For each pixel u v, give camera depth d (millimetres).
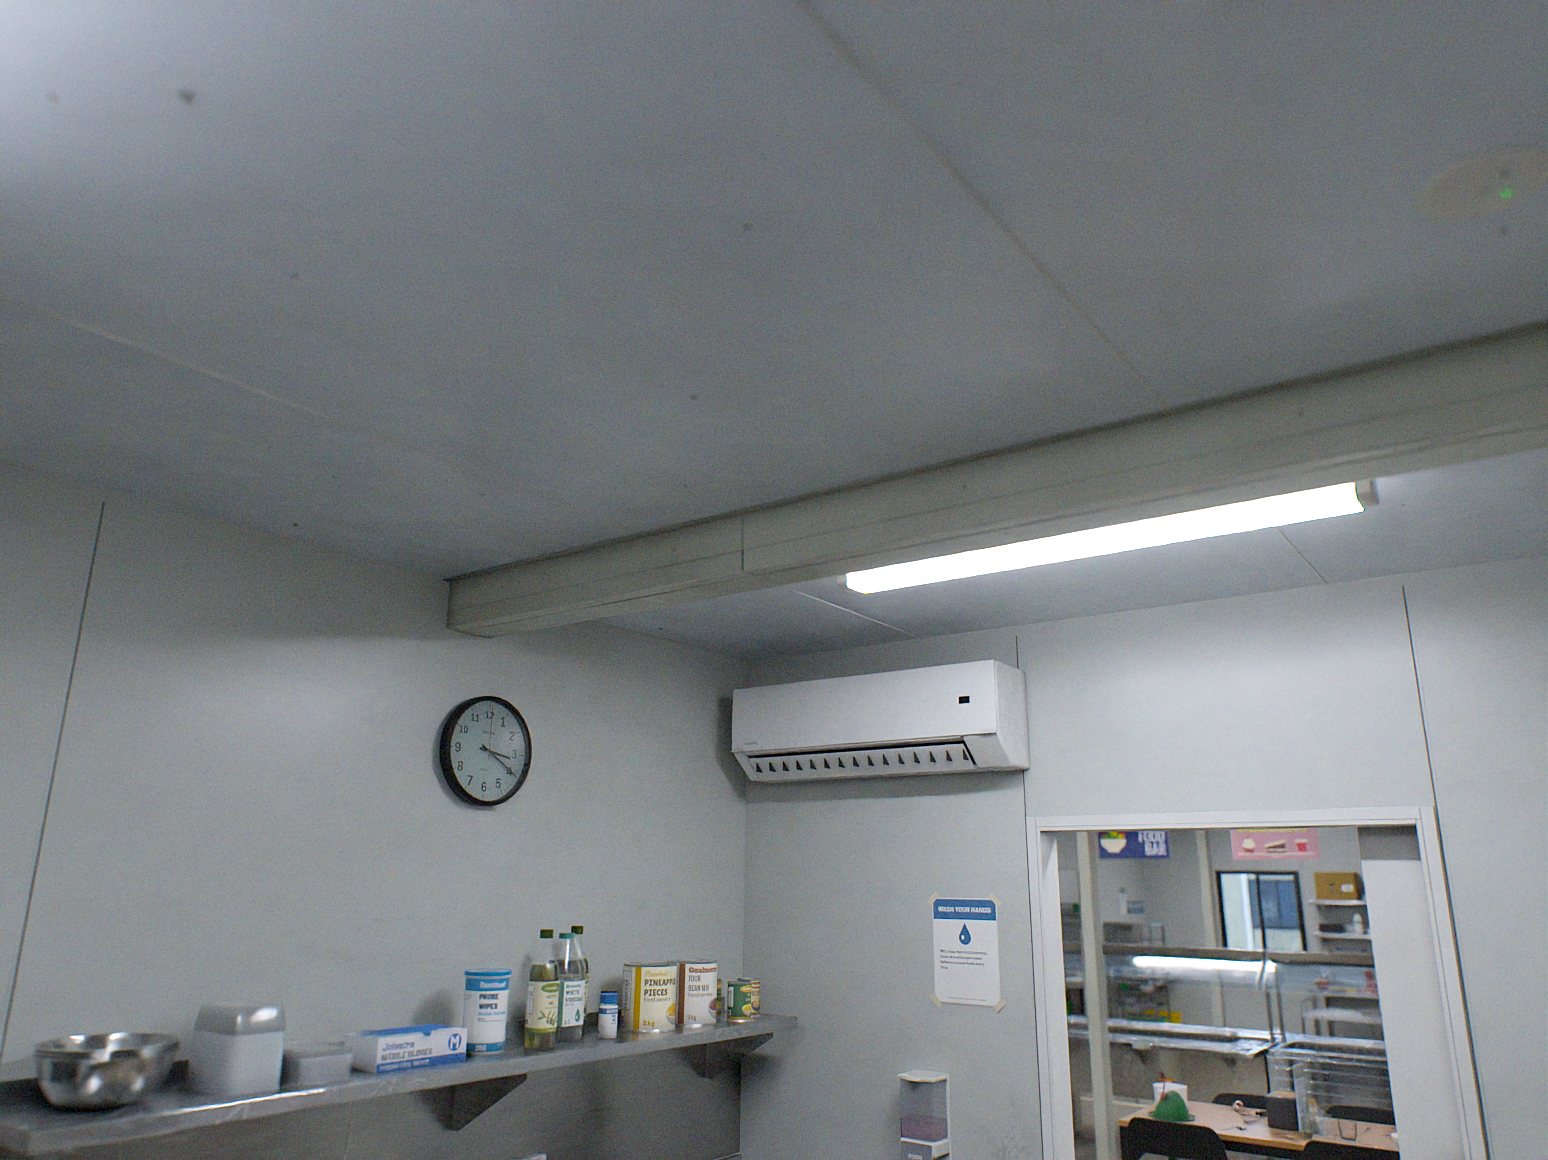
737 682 4003
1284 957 7784
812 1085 3522
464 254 1444
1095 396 1841
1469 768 2664
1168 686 3137
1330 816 2808
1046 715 3335
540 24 1055
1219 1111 6004
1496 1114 2485
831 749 3526
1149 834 10056
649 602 2676
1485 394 1621
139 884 2266
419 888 2799
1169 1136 5426
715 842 3766
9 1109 1973
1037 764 3317
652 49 1085
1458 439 1658
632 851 3436
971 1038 3247
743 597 3163
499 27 1059
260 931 2454
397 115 1183
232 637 2505
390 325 1631
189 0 1031
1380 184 1279
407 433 2028
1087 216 1347
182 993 2302
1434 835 2666
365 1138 2578
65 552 2249
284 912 2505
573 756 3296
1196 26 1048
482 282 1511
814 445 2058
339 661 2715
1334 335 1629
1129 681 3207
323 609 2701
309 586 2680
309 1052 2335
